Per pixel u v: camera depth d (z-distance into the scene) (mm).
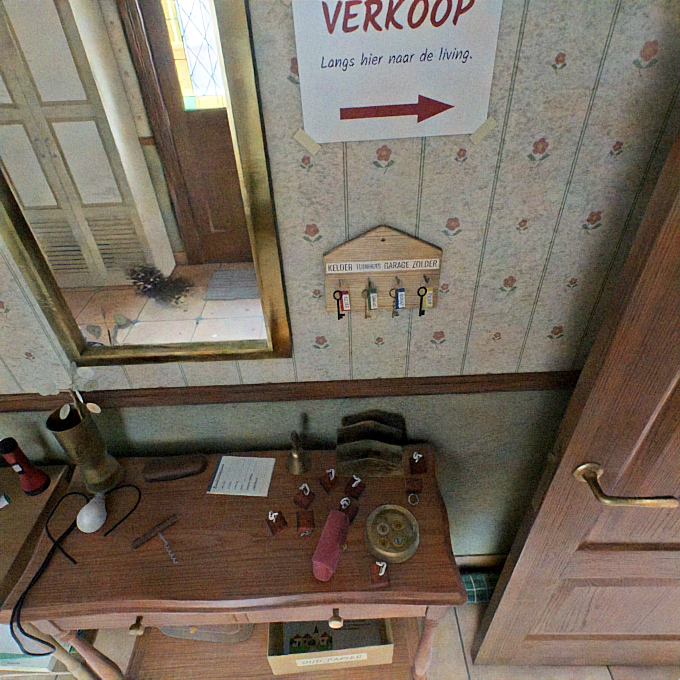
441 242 851
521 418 1165
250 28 639
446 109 707
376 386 1066
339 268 864
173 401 1079
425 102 701
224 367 1034
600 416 708
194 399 1077
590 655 1365
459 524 1483
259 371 1044
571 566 1016
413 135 730
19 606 879
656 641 1288
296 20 633
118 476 1103
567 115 719
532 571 1033
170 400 1077
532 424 1181
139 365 1025
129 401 1076
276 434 1183
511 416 1160
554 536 936
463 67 672
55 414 994
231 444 1205
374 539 931
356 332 980
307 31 641
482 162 761
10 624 872
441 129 725
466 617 1549
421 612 959
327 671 1300
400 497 1045
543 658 1386
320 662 1259
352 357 1024
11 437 1063
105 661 1151
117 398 1069
